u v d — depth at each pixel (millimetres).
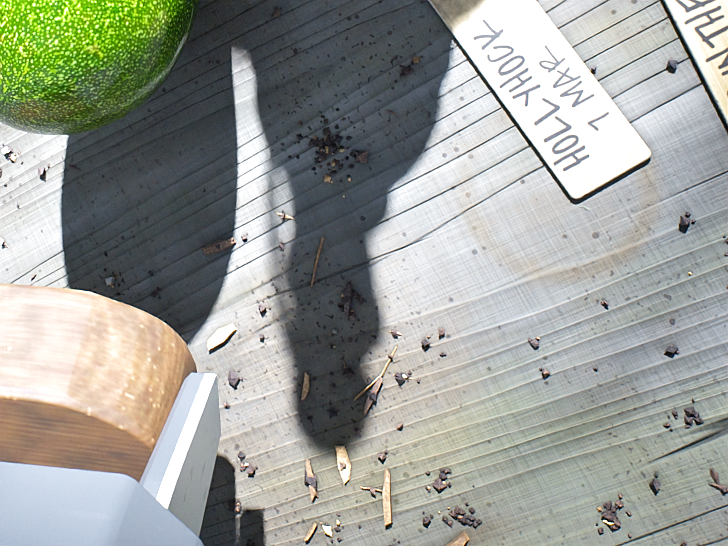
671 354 250
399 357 278
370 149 284
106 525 169
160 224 311
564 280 261
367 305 283
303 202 292
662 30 254
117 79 232
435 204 276
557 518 260
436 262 275
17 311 243
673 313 250
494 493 266
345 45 289
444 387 273
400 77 282
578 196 259
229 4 305
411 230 279
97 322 242
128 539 169
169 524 179
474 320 270
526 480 263
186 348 254
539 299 264
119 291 316
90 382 227
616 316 256
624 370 255
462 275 272
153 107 314
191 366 253
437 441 273
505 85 268
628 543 252
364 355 283
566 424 260
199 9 309
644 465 252
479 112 272
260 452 294
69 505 174
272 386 294
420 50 280
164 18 238
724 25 247
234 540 296
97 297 249
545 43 264
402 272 279
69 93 229
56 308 244
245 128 301
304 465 288
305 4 294
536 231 265
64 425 224
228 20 304
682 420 249
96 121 242
